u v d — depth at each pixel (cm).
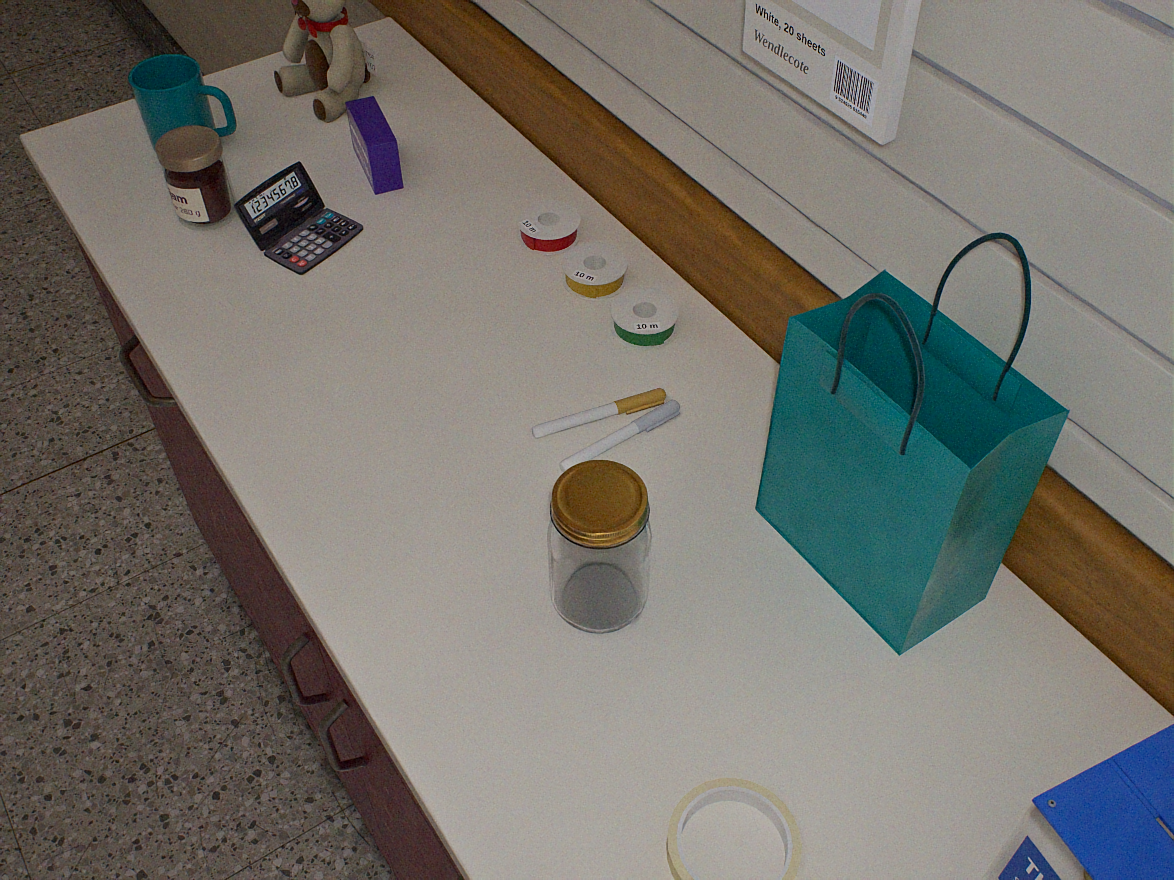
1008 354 90.5
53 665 193.3
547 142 137.9
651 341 115.7
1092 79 73.7
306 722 186.0
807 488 93.9
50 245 267.1
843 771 86.1
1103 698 90.0
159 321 119.5
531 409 110.8
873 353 94.2
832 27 82.1
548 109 134.1
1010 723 88.6
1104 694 90.2
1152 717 88.9
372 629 94.6
